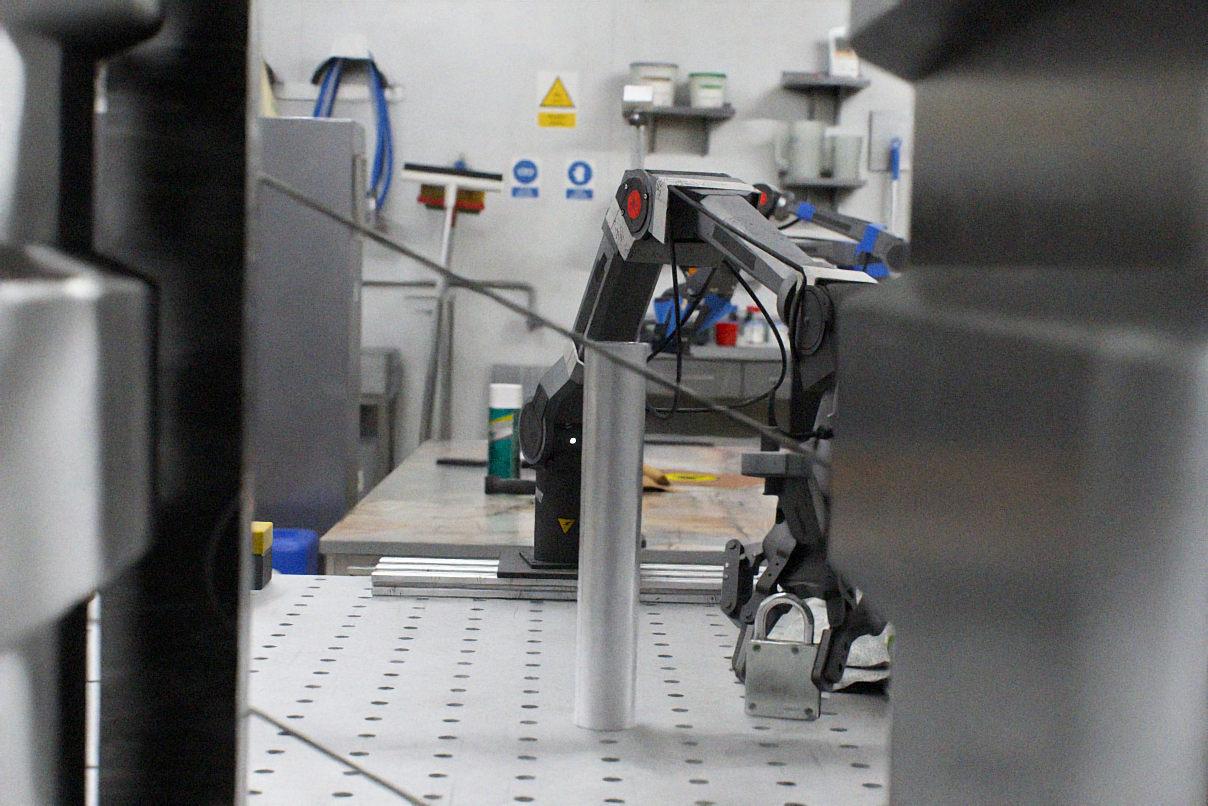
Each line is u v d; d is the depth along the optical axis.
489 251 8.156
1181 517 0.323
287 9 8.084
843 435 0.700
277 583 2.030
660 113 7.954
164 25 0.735
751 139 8.146
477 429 8.200
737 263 1.692
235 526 0.812
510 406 4.109
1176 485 0.326
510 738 1.396
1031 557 0.422
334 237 5.207
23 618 0.546
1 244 0.599
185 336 0.807
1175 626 0.324
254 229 0.825
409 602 1.940
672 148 8.143
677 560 3.258
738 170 8.153
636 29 8.112
